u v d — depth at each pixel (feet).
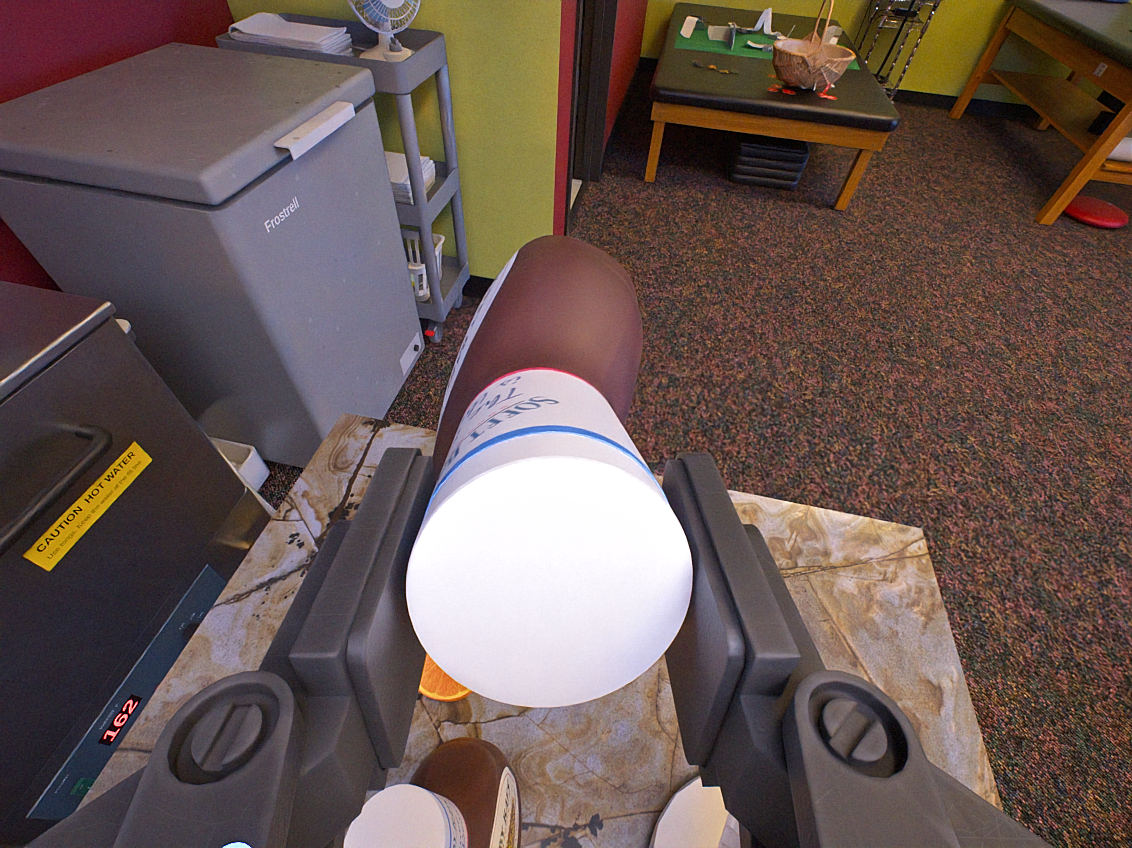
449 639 0.229
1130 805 3.516
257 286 3.175
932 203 9.565
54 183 2.885
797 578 1.736
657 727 1.421
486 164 5.520
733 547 0.224
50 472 2.270
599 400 0.350
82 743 2.683
